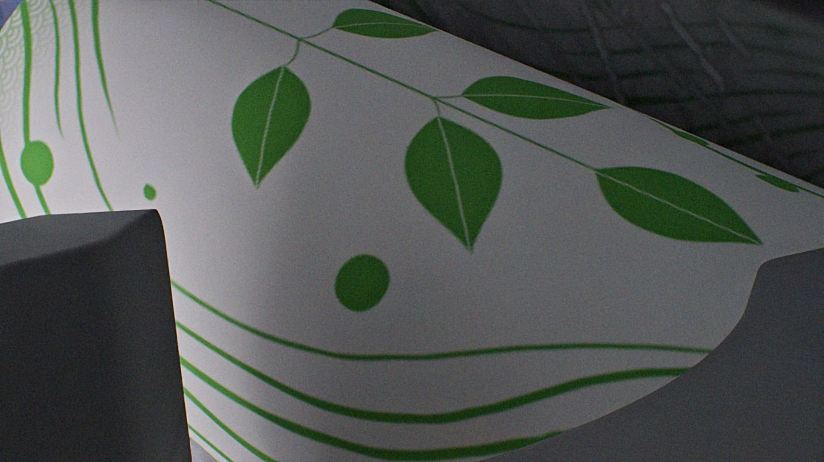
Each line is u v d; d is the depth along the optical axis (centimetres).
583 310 16.1
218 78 18.3
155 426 14.2
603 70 21.8
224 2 19.1
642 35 21.4
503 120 17.8
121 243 13.2
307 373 17.2
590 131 17.8
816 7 20.4
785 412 7.9
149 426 13.9
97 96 18.7
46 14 19.3
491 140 17.5
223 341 17.8
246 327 17.6
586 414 15.8
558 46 21.9
